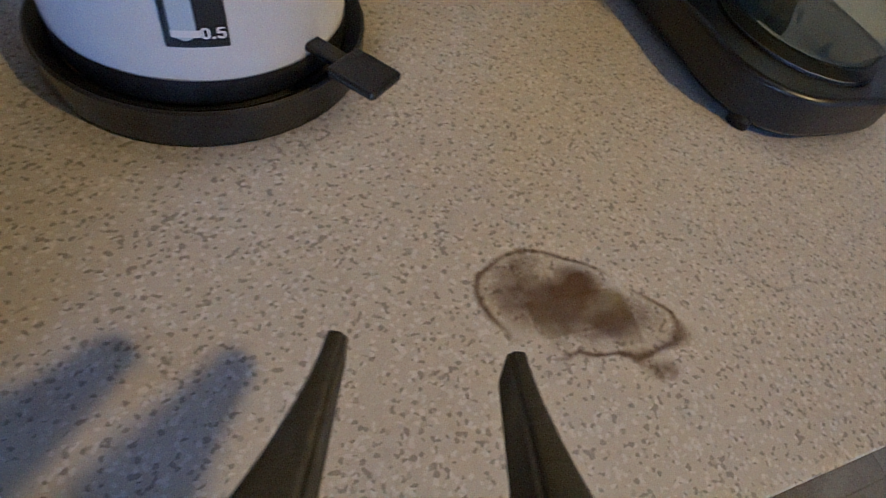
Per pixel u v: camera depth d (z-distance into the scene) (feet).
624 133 1.080
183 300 0.681
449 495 0.616
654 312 0.834
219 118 0.784
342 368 0.380
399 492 0.607
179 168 0.796
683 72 1.270
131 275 0.684
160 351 0.638
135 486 0.553
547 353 0.752
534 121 1.039
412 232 0.822
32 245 0.678
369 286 0.752
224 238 0.745
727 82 1.144
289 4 0.750
